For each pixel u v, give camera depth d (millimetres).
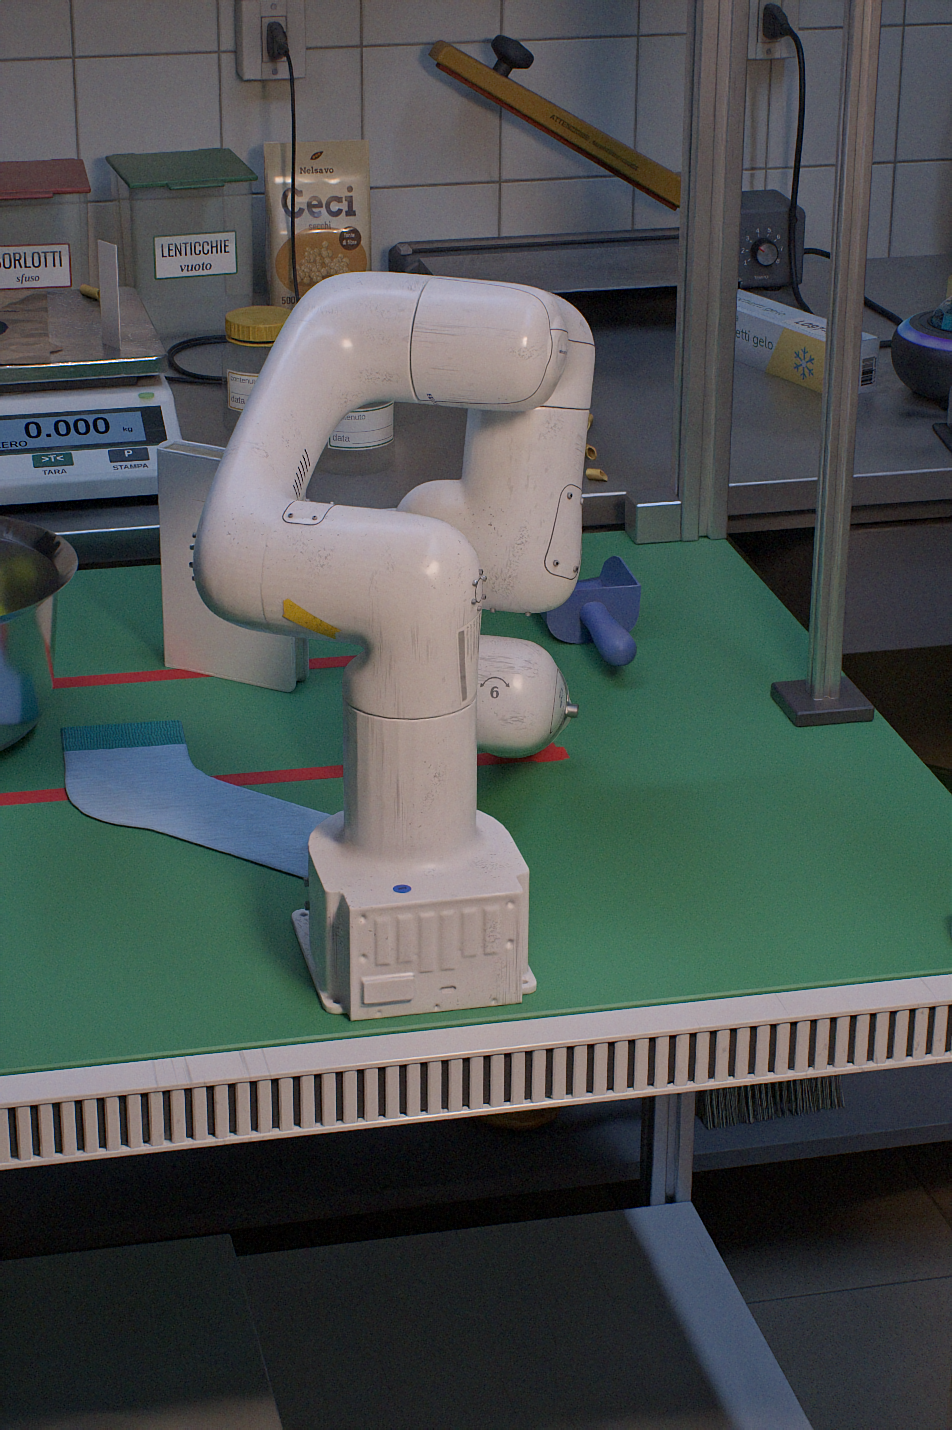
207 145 3077
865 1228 3120
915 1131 2930
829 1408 2836
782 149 3225
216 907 1870
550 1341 2542
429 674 1699
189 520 2173
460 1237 2687
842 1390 2862
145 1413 2156
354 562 1686
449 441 2674
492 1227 2702
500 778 2051
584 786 2039
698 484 2469
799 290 3150
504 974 1747
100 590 2377
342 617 1697
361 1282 2621
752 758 2084
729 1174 3215
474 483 1906
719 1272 2638
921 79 3230
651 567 2433
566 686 2002
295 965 1800
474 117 3131
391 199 3146
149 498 2519
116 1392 2179
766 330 2860
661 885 1902
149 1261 2334
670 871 1920
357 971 1724
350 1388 2479
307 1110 1704
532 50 3117
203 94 3055
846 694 2160
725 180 2370
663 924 1852
